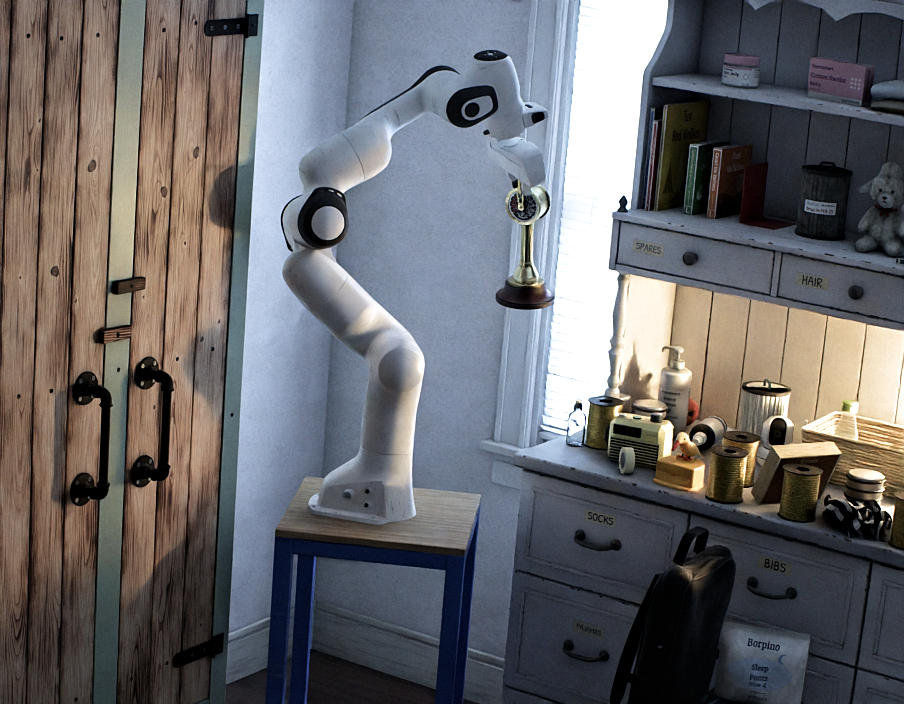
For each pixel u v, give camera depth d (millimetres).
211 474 4693
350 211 5852
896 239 4696
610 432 4856
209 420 4646
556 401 5625
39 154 4054
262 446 5837
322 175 4563
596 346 5534
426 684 6010
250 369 5720
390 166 5751
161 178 4345
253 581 5942
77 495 4353
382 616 6065
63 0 4008
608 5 5315
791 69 4932
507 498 5756
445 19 5564
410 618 6013
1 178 3990
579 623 4900
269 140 5565
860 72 4686
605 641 4871
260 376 5761
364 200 5819
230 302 4611
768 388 4991
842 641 4539
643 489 4721
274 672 4740
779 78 4953
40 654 4379
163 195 4362
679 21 4945
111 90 4169
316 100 5681
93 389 4285
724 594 4491
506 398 5672
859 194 4902
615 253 4949
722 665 4406
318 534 4641
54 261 4155
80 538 4398
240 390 4707
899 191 4666
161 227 4380
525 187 4790
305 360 5903
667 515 4719
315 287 4591
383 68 5700
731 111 5039
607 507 4796
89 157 4164
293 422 5924
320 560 6148
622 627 4839
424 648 5989
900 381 4945
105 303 4304
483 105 4634
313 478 5002
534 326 5578
